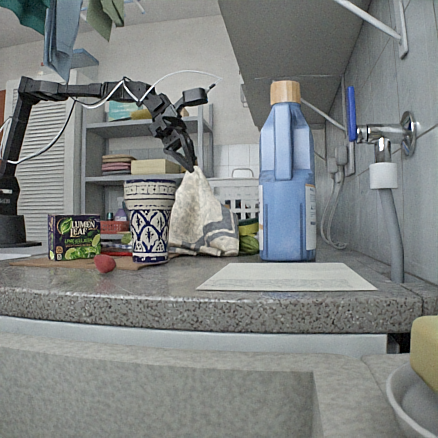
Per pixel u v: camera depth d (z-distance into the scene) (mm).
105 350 318
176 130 852
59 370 304
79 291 366
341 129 999
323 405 215
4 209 1008
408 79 433
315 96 1088
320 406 215
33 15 1371
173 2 2730
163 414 289
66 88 933
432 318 194
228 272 500
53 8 1698
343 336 322
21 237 1012
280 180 632
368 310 319
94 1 1616
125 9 2796
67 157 2598
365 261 604
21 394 310
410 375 209
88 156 2799
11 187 1024
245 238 784
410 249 448
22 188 2658
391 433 177
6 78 3239
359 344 319
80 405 300
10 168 1009
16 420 310
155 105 852
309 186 635
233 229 764
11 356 312
